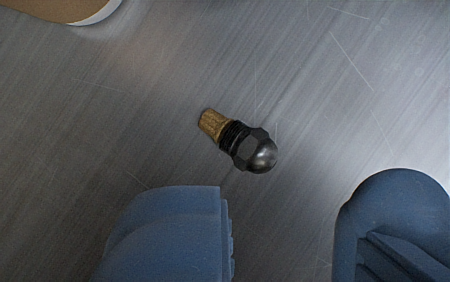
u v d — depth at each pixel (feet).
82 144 0.905
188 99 0.872
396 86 0.806
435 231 0.339
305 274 0.811
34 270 0.903
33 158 0.921
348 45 0.826
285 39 0.847
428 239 0.335
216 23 0.873
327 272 0.805
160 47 0.890
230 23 0.868
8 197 0.924
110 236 0.372
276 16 0.853
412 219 0.344
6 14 0.954
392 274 0.327
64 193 0.904
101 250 0.882
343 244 0.369
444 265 0.313
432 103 0.794
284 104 0.839
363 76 0.817
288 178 0.828
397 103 0.804
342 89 0.822
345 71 0.823
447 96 0.790
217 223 0.319
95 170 0.896
